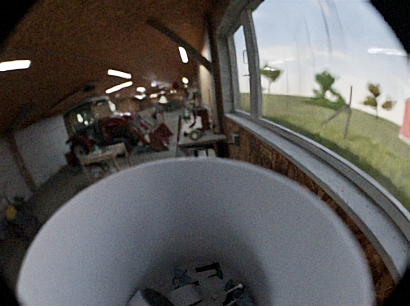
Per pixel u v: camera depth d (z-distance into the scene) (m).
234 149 1.375
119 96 7.911
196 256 0.320
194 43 2.115
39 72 0.731
